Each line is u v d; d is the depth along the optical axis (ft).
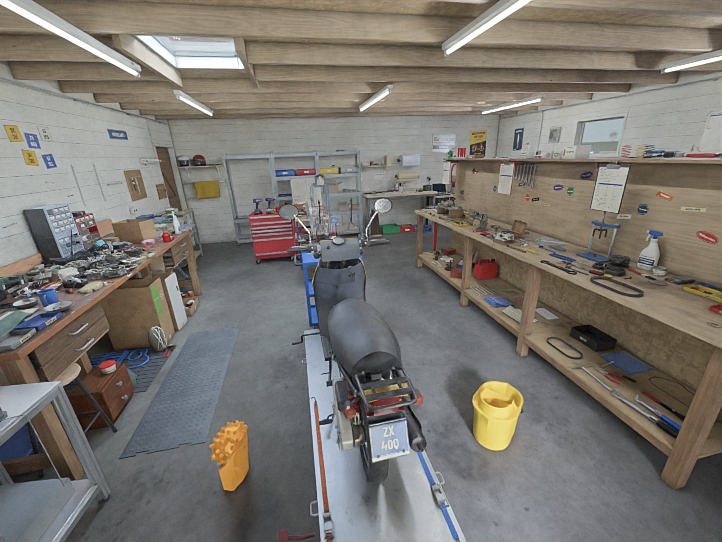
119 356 9.575
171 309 10.784
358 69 10.409
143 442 6.712
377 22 6.671
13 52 7.097
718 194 5.915
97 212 11.760
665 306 5.456
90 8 5.672
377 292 13.602
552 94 16.150
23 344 5.043
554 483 5.594
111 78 9.156
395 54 8.717
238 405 7.645
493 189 12.567
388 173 23.675
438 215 14.020
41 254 8.920
